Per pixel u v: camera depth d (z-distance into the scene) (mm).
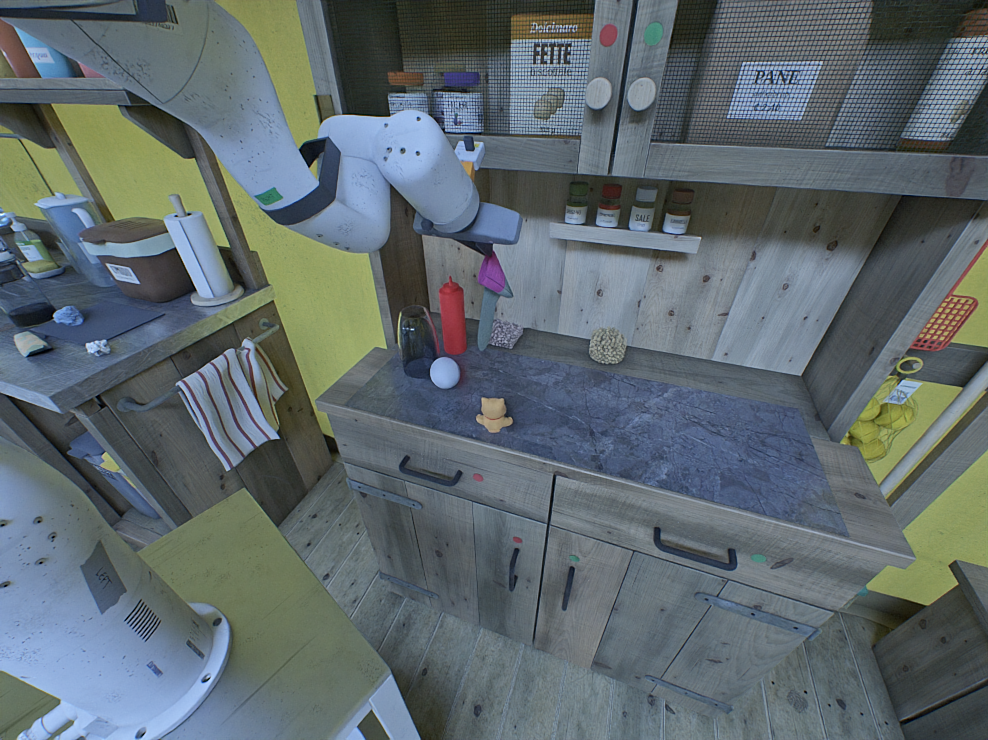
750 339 886
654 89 485
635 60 501
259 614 458
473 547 951
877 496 630
